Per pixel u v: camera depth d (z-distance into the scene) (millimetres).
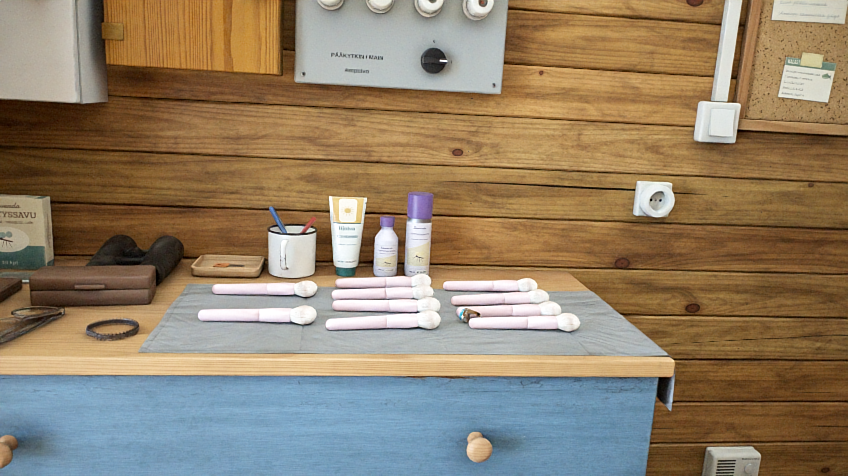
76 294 998
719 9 1293
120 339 888
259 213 1273
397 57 1197
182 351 860
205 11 1106
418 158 1286
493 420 926
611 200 1350
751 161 1368
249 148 1245
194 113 1221
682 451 1496
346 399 894
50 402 848
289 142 1251
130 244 1199
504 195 1322
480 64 1217
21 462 860
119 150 1222
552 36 1267
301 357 865
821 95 1345
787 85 1332
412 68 1204
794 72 1328
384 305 1043
